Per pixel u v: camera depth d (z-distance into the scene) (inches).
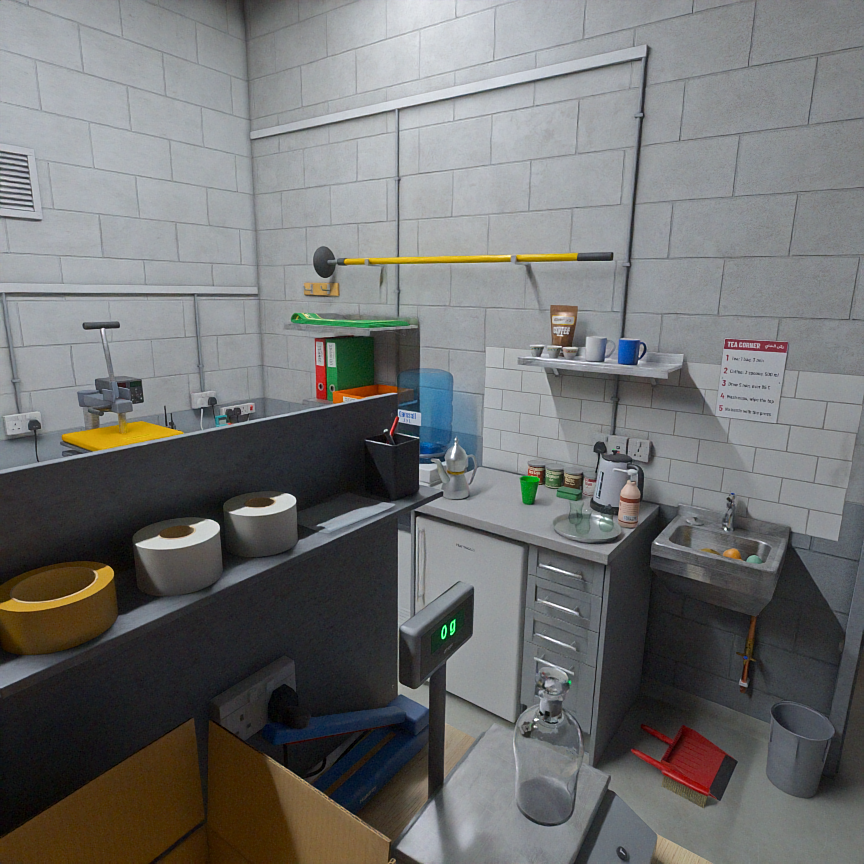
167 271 128.34
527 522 88.92
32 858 23.05
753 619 90.63
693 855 38.71
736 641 94.42
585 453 103.94
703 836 77.54
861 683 108.73
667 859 38.40
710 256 86.91
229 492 34.57
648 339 94.21
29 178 105.27
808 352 81.84
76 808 24.26
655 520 96.31
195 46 126.11
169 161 125.20
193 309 134.54
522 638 92.46
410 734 46.16
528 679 91.70
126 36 114.89
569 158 96.53
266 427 36.06
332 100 123.41
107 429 106.87
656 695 103.98
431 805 37.28
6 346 106.34
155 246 125.43
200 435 32.48
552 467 104.23
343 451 41.88
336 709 45.44
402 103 112.64
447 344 117.17
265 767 26.45
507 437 112.76
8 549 25.70
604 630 82.48
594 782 39.23
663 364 90.92
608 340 92.64
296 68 127.69
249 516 31.29
